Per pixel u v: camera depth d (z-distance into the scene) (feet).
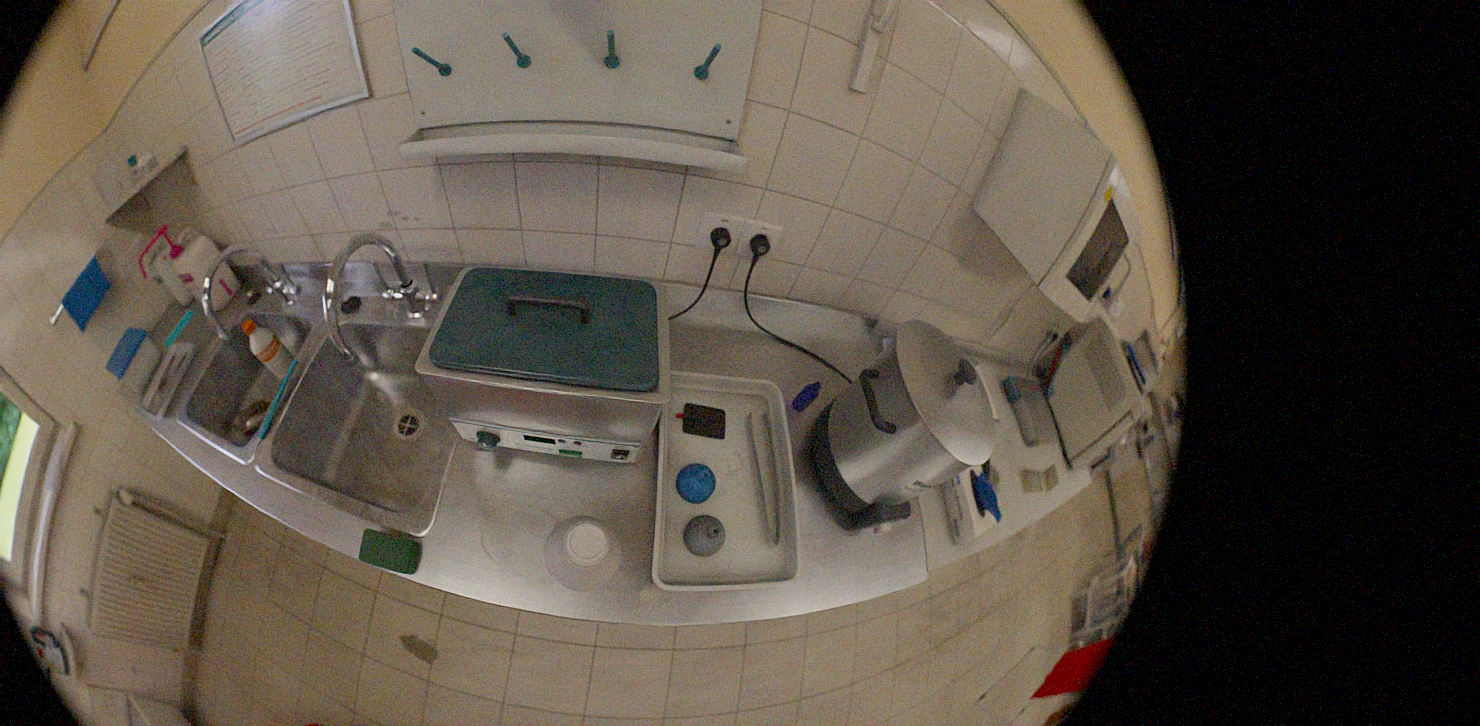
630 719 2.600
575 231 2.175
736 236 1.958
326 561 3.666
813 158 1.456
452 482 1.716
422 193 2.047
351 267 2.588
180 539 2.451
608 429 1.426
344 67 1.302
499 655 3.152
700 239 2.031
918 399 0.971
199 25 0.718
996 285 1.502
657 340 1.310
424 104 1.514
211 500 3.481
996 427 1.613
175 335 2.420
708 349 2.229
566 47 1.243
